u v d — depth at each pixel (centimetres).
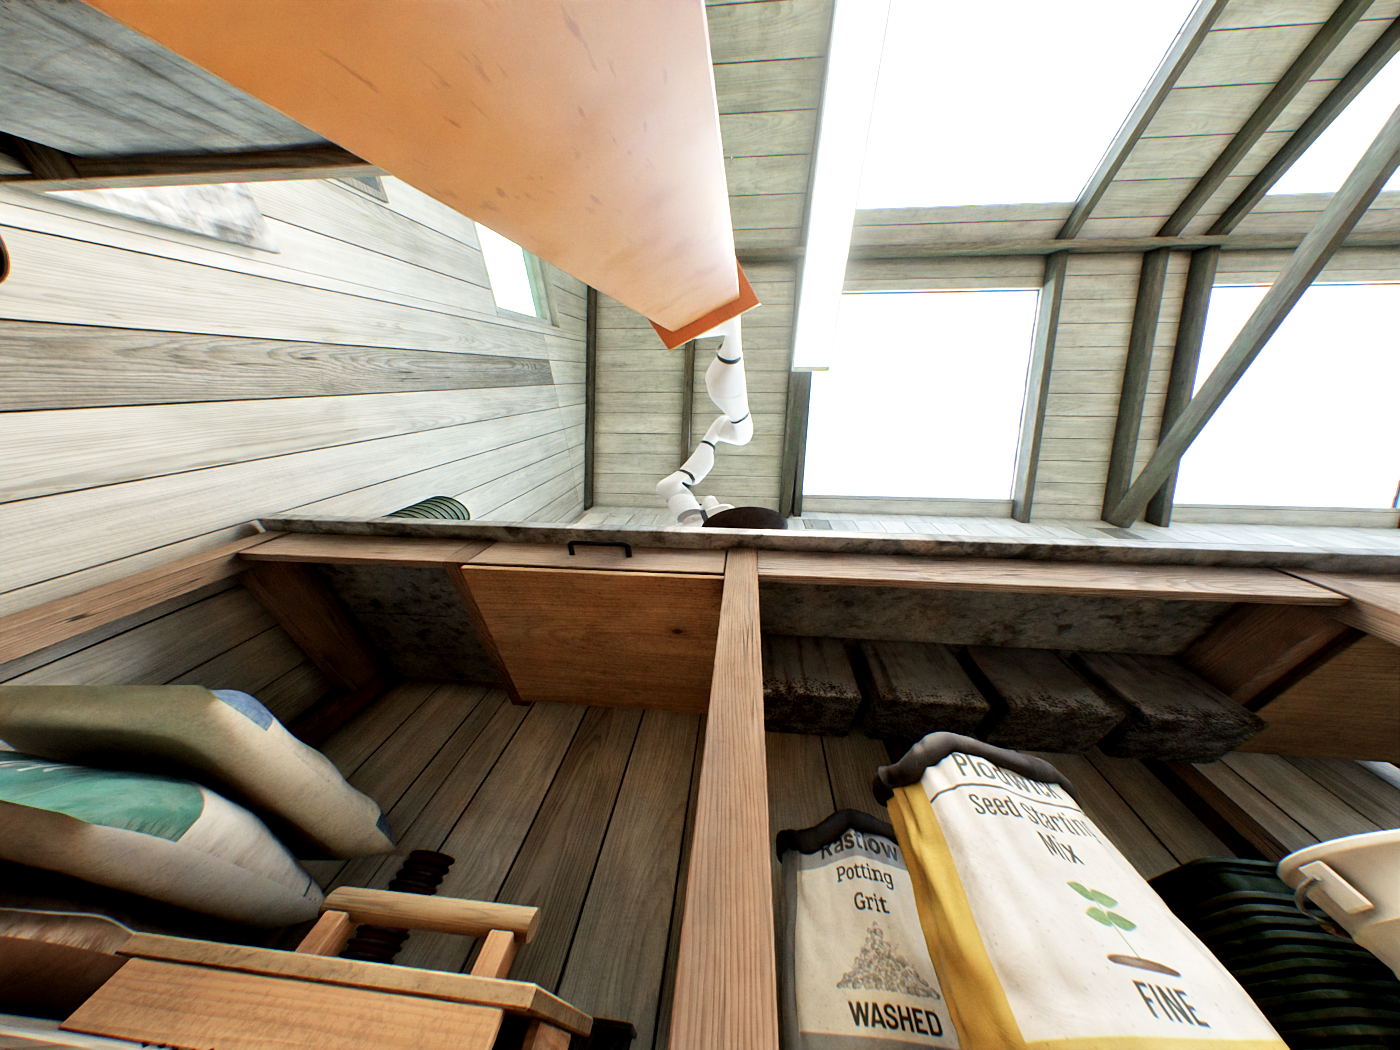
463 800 78.2
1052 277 211.2
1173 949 25.8
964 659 80.0
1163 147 179.0
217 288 71.6
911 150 188.2
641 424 245.7
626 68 11.4
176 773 45.9
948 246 207.1
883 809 76.5
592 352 237.9
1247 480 223.3
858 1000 36.4
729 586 57.9
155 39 6.8
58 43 30.3
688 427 234.0
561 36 9.7
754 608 52.4
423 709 99.5
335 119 9.3
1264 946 40.4
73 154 47.3
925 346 230.4
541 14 9.1
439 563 67.2
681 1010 19.3
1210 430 222.2
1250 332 164.8
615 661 76.2
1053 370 222.8
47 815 31.8
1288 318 213.1
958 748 38.9
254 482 78.7
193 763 44.1
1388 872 31.5
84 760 46.5
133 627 64.1
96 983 34.6
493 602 69.6
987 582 59.8
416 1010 23.9
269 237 75.6
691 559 67.3
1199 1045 21.8
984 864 30.1
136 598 58.7
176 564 64.8
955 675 72.3
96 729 42.1
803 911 43.7
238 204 70.8
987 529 214.6
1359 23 147.8
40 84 34.6
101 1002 24.6
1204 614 70.6
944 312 227.5
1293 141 172.4
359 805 55.4
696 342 237.5
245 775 45.2
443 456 127.9
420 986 24.8
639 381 242.9
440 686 106.8
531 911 34.4
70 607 53.0
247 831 44.2
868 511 239.4
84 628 54.2
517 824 74.0
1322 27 148.8
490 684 104.1
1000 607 73.8
